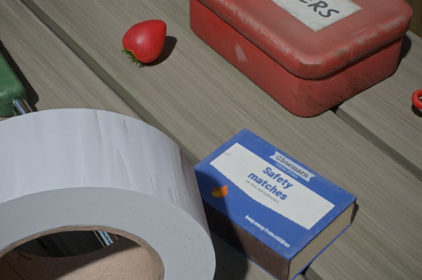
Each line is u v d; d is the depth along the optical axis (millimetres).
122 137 309
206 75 498
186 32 528
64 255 405
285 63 449
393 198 429
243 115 473
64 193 284
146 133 319
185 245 317
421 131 464
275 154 422
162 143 323
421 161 448
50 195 284
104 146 301
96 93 485
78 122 307
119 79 497
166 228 308
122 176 293
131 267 355
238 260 400
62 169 289
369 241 409
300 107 463
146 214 300
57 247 410
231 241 403
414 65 505
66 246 406
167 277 329
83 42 521
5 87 459
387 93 487
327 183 408
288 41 449
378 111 476
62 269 366
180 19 537
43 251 405
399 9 470
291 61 444
